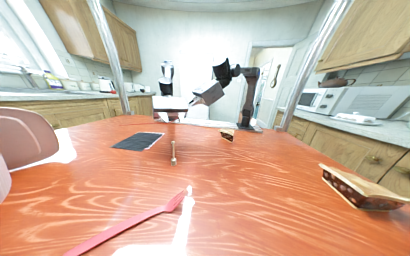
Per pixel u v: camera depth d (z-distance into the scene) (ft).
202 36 7.079
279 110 4.898
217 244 0.723
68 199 0.974
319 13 6.262
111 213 0.859
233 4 6.362
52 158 1.415
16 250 0.777
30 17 4.842
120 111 5.787
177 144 1.760
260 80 13.209
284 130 2.683
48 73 4.725
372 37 3.418
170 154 1.499
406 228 1.049
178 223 0.796
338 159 2.873
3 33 4.769
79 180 1.120
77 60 5.640
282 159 1.589
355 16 3.887
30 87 4.672
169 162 1.346
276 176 1.269
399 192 2.256
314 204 1.041
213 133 2.278
